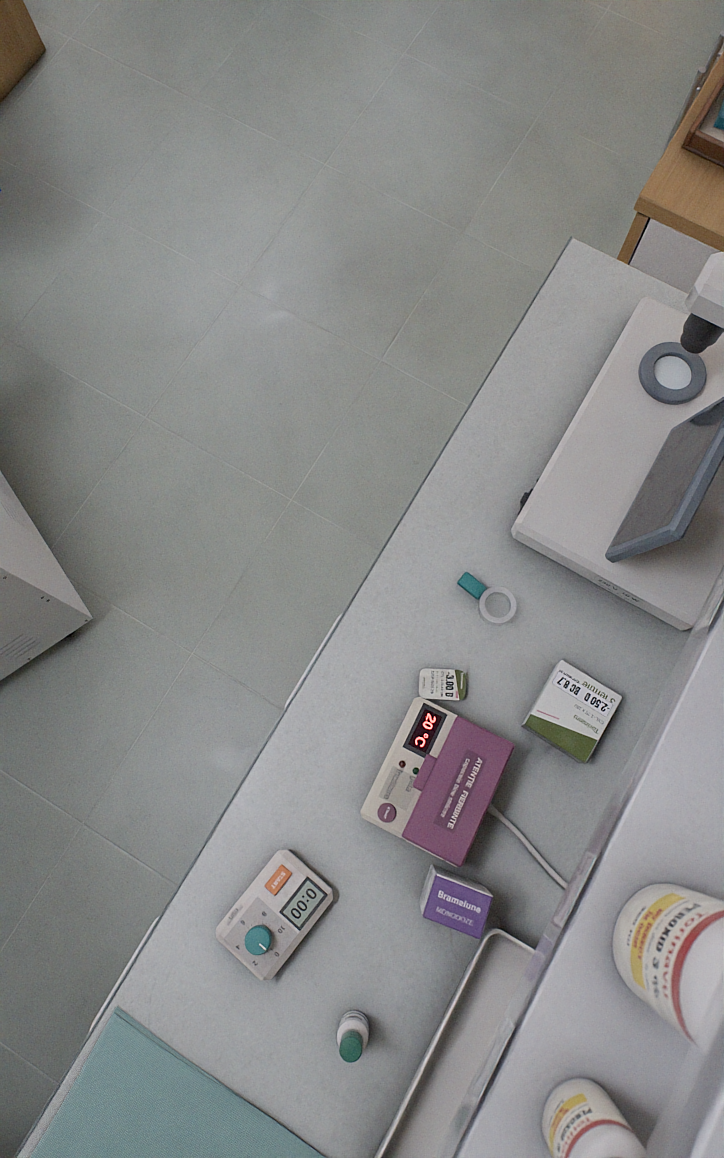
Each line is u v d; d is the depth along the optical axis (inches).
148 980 28.15
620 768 29.88
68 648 66.99
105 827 63.34
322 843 29.27
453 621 31.33
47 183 78.75
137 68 82.24
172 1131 26.87
